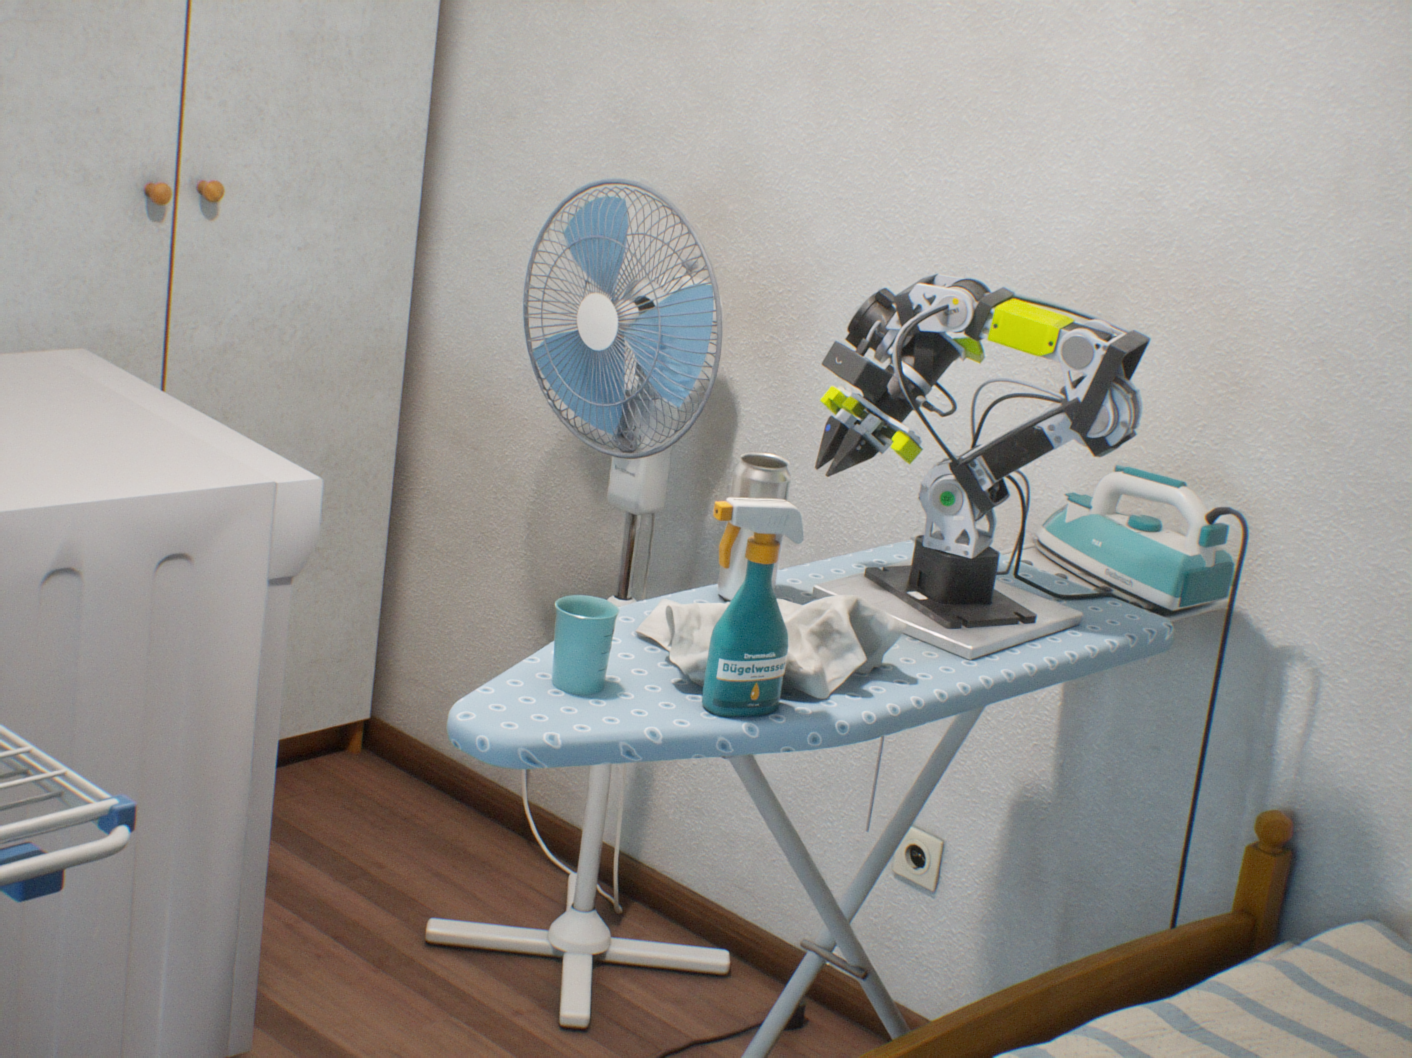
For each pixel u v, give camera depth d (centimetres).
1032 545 333.0
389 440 433.3
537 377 365.1
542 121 404.2
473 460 427.0
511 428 419.3
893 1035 314.7
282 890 399.6
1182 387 328.8
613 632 257.0
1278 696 325.3
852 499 370.3
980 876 363.5
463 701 251.4
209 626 313.0
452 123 419.0
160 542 304.4
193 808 320.4
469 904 403.4
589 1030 370.2
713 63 377.3
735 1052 369.7
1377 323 308.5
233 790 323.7
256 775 325.3
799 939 390.0
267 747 325.0
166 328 392.7
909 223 356.0
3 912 306.6
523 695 254.9
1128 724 342.0
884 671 275.0
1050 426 283.5
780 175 371.2
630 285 359.5
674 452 394.1
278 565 316.5
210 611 312.4
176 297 391.8
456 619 435.8
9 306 370.6
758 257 376.4
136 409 333.7
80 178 372.7
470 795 437.6
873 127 358.1
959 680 275.3
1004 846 359.7
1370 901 320.2
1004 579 311.1
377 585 441.7
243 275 399.8
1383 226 306.2
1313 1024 283.4
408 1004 370.6
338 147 405.8
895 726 266.0
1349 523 314.9
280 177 399.2
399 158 415.7
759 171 374.0
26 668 297.7
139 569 303.7
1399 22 301.1
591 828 383.1
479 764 436.9
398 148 414.9
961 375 353.4
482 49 411.5
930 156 351.8
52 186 369.6
